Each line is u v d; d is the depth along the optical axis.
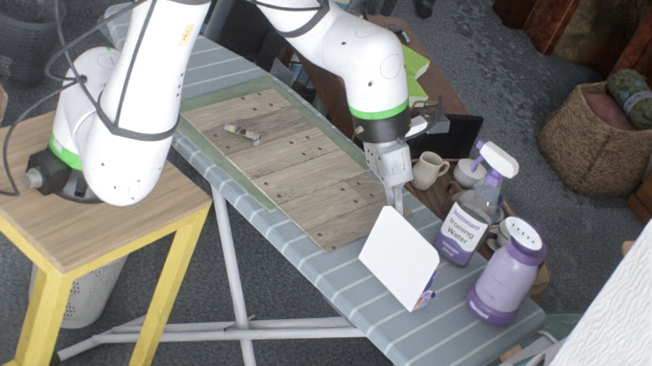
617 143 4.134
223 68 2.411
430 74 3.559
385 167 1.890
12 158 1.939
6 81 3.549
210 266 3.254
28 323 2.498
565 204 4.194
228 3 2.919
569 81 5.012
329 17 1.846
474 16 5.196
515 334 2.054
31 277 2.870
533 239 1.907
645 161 4.284
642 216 4.266
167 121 1.641
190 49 1.586
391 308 1.990
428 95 3.450
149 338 2.242
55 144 1.877
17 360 2.576
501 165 2.022
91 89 1.767
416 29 4.887
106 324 2.942
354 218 2.151
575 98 4.266
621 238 4.145
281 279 3.317
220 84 2.358
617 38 5.071
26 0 4.001
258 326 2.477
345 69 1.813
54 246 1.809
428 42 4.831
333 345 3.176
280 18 1.816
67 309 2.830
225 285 3.214
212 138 2.193
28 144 1.982
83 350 2.821
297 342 3.136
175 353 2.947
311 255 2.027
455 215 2.101
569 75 5.060
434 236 2.203
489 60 4.899
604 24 5.049
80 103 1.760
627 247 2.974
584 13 5.011
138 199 1.723
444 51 4.818
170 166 2.073
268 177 2.158
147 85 1.587
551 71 5.028
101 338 2.811
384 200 2.232
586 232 4.094
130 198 1.708
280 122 2.319
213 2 3.363
